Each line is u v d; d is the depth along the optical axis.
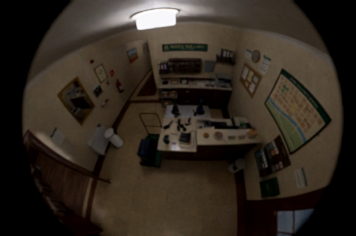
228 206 1.509
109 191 1.671
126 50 3.199
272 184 0.863
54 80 0.816
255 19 0.554
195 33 2.053
